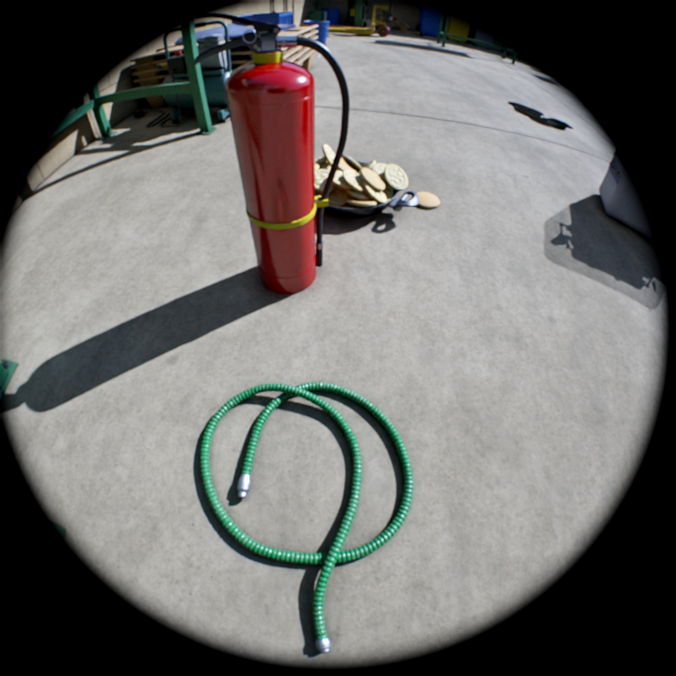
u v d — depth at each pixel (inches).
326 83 67.31
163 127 48.38
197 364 20.76
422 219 32.25
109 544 13.80
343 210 29.54
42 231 30.12
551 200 37.20
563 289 26.72
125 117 53.07
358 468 16.60
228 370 20.57
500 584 13.39
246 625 12.23
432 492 16.36
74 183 36.78
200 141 43.88
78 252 27.73
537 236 31.69
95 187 35.70
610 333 23.73
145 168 38.50
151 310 23.50
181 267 26.55
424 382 20.53
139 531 14.43
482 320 24.01
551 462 17.30
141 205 32.74
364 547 14.26
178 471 16.51
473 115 57.71
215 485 16.20
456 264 28.00
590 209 36.96
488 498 16.13
